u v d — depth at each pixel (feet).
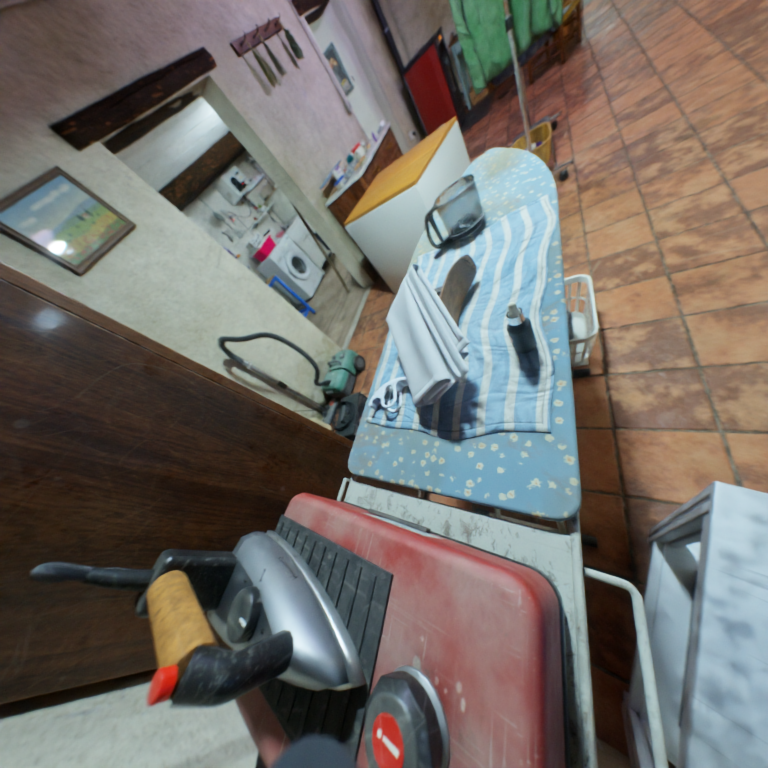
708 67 4.877
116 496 1.385
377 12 10.266
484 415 1.227
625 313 3.630
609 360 3.463
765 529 0.948
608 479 2.881
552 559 0.874
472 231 2.067
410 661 0.624
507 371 1.269
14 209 3.355
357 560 0.836
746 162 3.628
